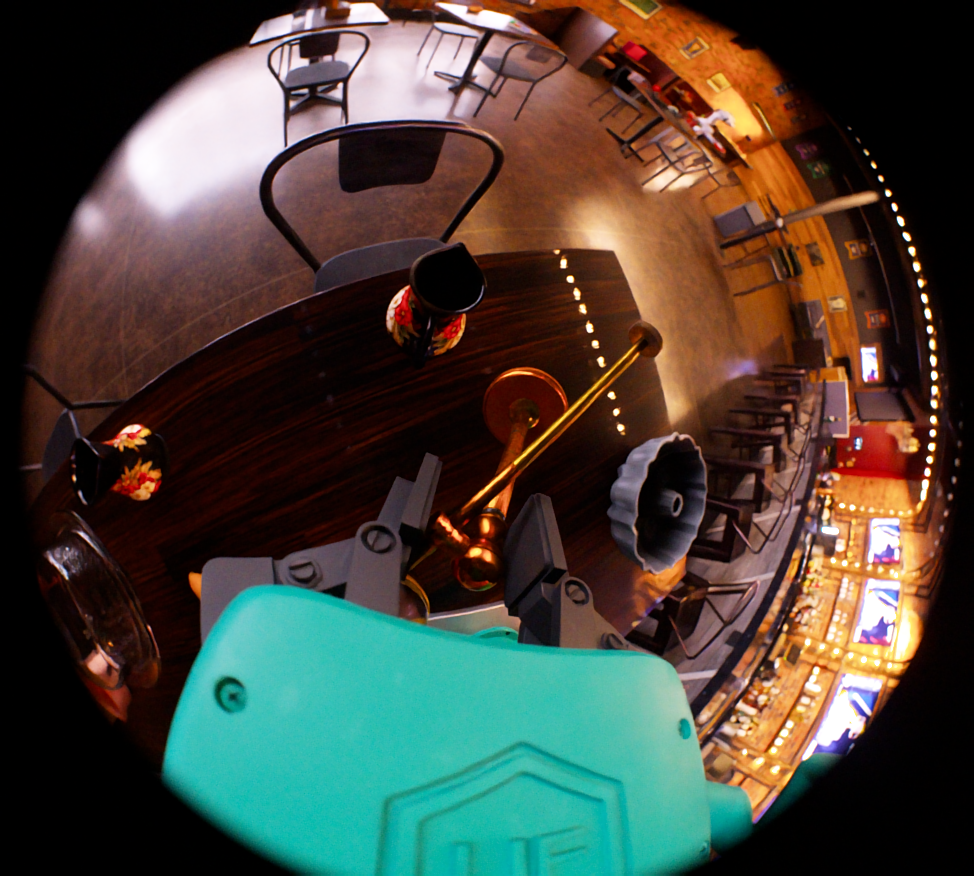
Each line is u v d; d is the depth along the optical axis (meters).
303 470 0.320
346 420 0.341
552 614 0.074
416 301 0.249
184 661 0.205
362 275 0.583
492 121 1.344
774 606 1.016
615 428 0.513
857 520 2.590
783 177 3.472
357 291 0.337
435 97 1.154
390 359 0.360
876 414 2.874
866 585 1.410
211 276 0.819
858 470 3.431
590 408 0.487
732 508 1.240
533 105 1.488
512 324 0.426
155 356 0.720
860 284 2.944
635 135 1.744
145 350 0.684
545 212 1.514
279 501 0.307
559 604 0.074
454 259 0.253
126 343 0.609
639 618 0.587
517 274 0.428
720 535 1.977
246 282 0.910
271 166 0.233
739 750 1.158
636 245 1.863
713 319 2.380
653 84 1.864
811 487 1.443
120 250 0.442
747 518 1.276
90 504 0.087
